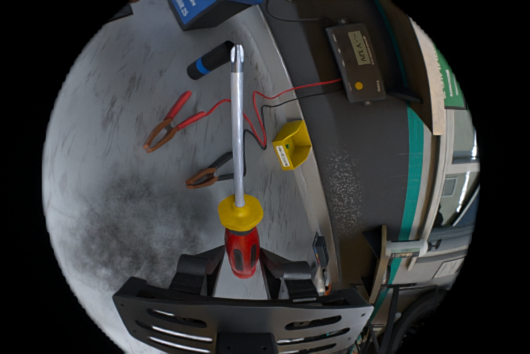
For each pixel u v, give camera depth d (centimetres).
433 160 34.1
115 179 14.2
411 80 24.4
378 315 104.8
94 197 12.1
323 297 9.3
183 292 8.7
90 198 11.8
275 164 40.5
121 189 14.7
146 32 15.2
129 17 12.1
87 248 10.6
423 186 39.5
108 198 13.4
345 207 57.0
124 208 14.8
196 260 11.0
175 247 19.4
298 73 39.3
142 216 16.4
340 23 26.9
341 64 30.2
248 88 33.5
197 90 23.3
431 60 13.7
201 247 22.6
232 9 19.4
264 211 35.8
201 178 23.6
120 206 14.5
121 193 14.7
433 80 15.5
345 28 24.9
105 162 13.3
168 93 19.4
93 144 12.1
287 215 44.1
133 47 14.3
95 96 11.7
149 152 16.9
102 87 12.2
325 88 38.8
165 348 6.7
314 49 34.0
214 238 24.7
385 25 22.5
